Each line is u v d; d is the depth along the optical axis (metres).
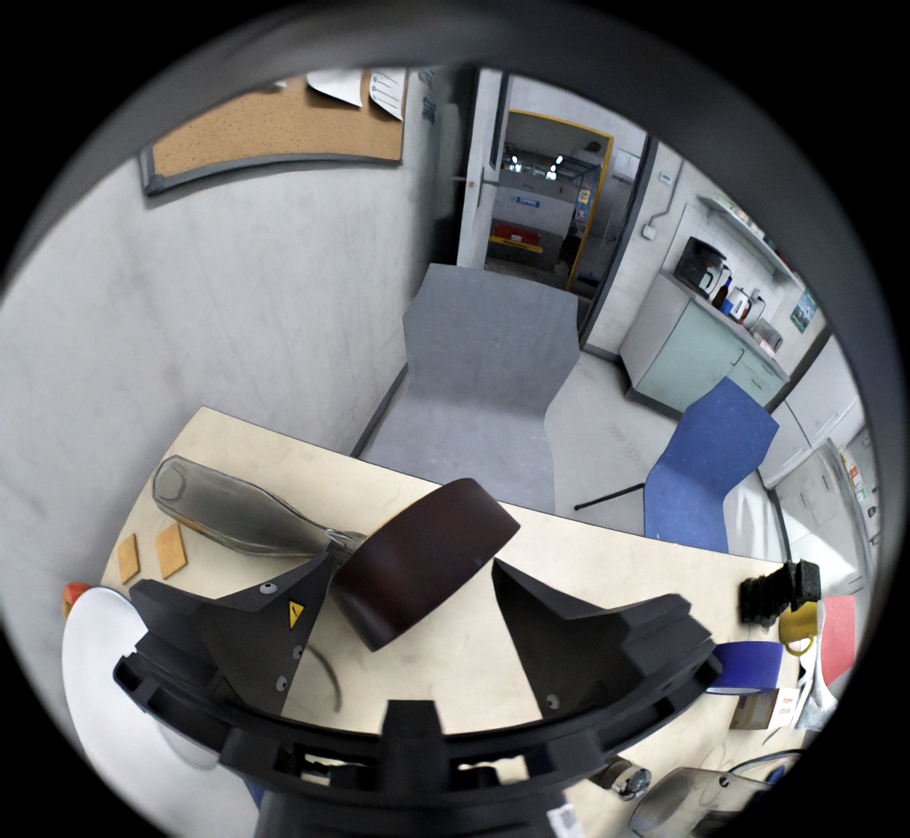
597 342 1.782
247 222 0.266
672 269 1.074
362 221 0.569
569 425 1.369
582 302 2.618
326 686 0.153
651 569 0.228
